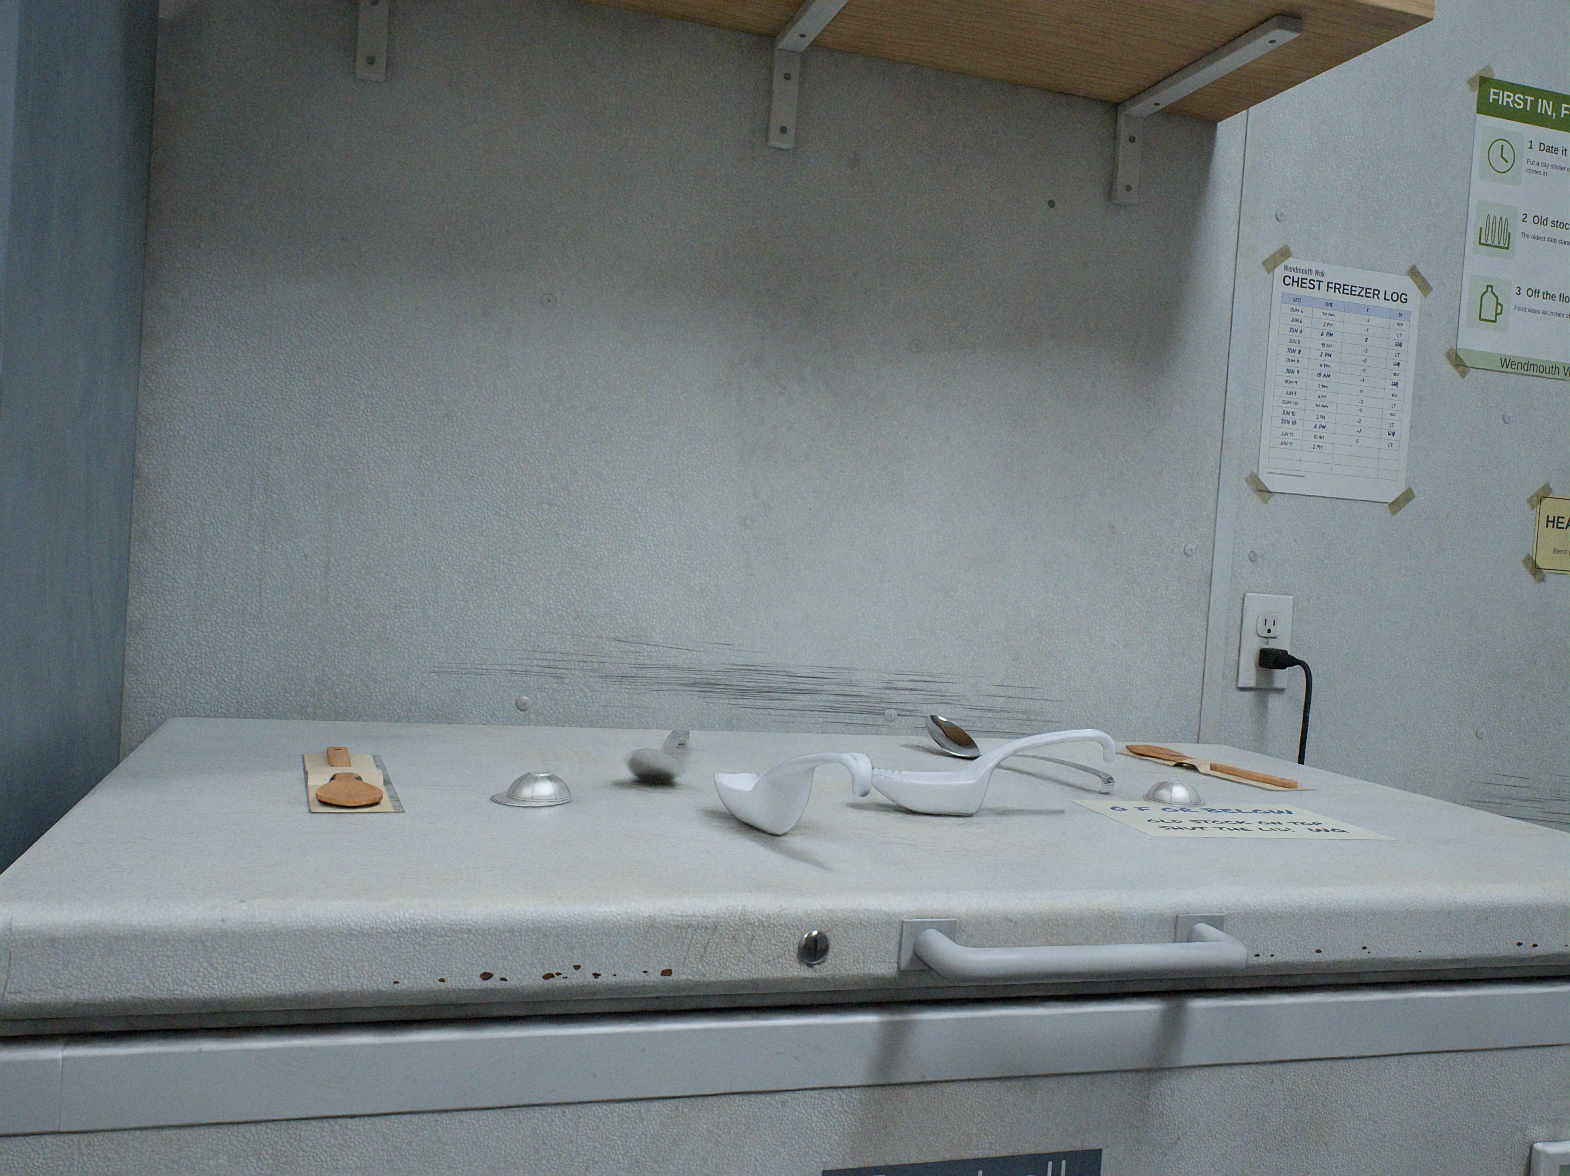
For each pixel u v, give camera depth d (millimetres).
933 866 783
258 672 1260
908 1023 716
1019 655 1499
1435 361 1649
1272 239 1570
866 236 1419
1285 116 1567
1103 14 1263
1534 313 1690
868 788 748
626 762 973
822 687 1430
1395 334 1628
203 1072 611
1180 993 787
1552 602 1724
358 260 1268
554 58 1313
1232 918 770
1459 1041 829
